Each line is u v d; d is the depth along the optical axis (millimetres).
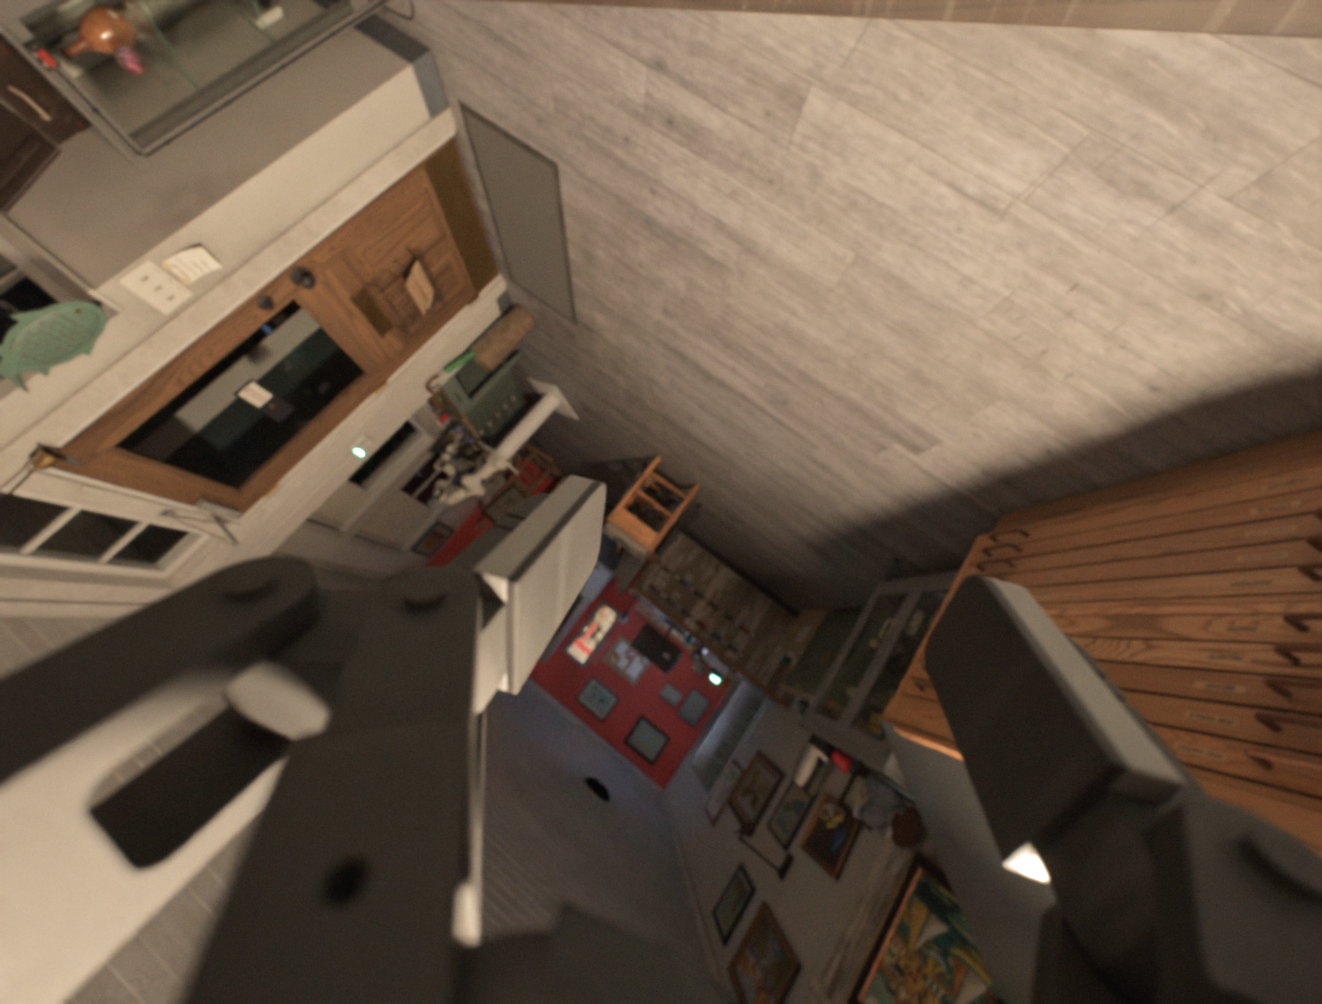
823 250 1421
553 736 5164
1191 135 810
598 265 2218
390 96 1771
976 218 1106
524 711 5231
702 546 5006
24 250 1546
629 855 3796
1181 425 1183
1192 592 993
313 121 1657
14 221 1471
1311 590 821
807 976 2393
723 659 4616
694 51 1204
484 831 2687
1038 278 1124
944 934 1880
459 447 5096
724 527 4194
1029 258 1103
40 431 1504
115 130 1251
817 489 2601
